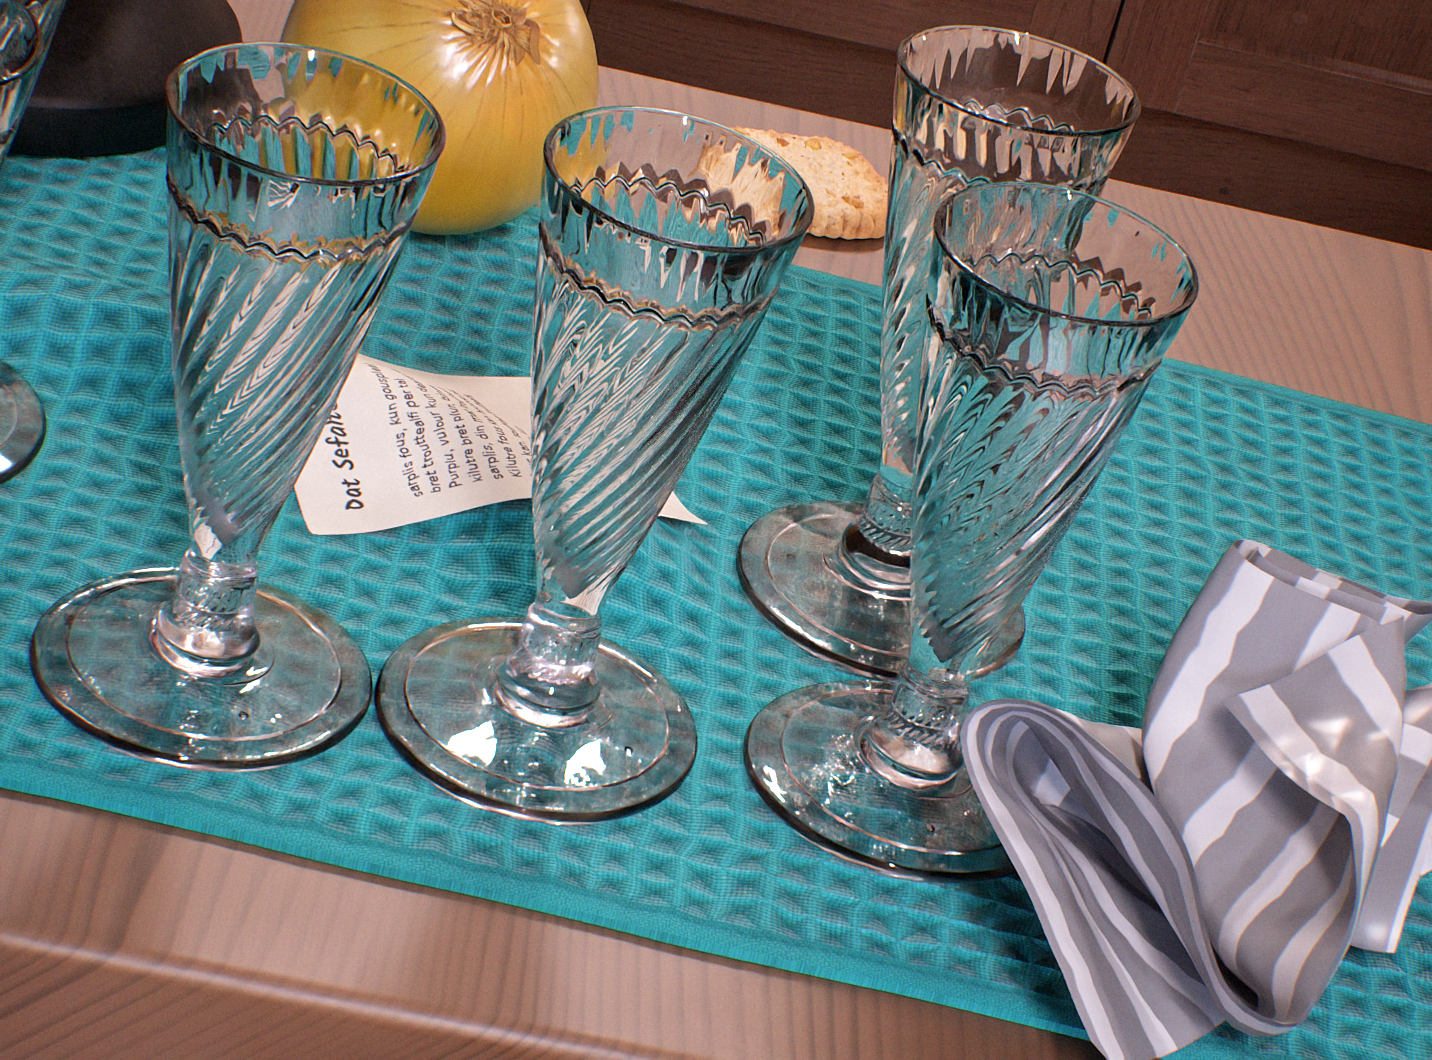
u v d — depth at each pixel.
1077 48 3.188
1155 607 0.875
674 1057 0.698
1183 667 0.769
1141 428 0.950
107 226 0.912
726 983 0.720
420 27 0.895
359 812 0.734
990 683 0.830
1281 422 0.971
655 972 0.717
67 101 0.927
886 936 0.740
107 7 0.946
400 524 0.821
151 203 0.928
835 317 0.962
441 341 0.903
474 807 0.745
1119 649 0.855
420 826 0.735
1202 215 1.077
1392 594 0.907
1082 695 0.834
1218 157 3.311
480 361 0.899
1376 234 3.348
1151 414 0.958
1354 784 0.732
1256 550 0.765
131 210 0.922
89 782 0.722
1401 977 0.770
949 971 0.735
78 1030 0.692
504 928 0.718
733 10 3.173
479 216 0.921
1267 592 0.758
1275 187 3.325
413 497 0.828
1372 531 0.932
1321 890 0.732
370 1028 0.691
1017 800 0.758
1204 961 0.720
